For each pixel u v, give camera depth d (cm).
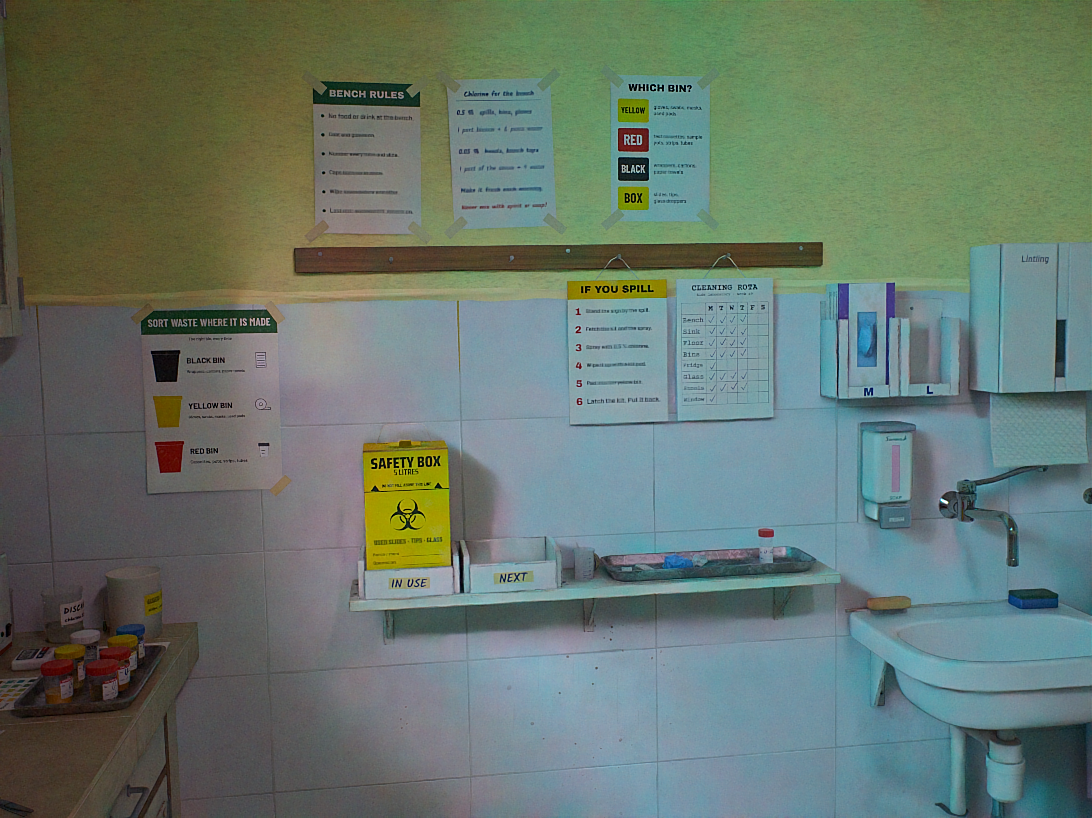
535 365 215.3
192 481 207.4
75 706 160.4
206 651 210.8
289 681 213.6
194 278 205.6
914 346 225.8
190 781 212.5
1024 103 226.4
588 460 218.5
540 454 217.0
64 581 205.8
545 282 215.0
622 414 217.3
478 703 219.5
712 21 215.5
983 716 196.1
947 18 222.6
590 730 223.4
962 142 225.4
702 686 226.1
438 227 211.3
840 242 223.3
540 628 220.0
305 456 210.3
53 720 159.0
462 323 212.5
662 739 225.8
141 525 207.0
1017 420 225.4
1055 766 239.6
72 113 199.8
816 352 223.5
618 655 222.9
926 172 224.8
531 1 210.3
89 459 204.6
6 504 203.1
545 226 214.2
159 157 202.7
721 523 223.7
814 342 223.2
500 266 212.2
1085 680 194.1
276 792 215.1
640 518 221.1
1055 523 234.6
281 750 214.5
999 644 222.7
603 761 224.4
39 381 202.1
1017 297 215.0
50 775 139.6
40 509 204.1
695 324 217.9
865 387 216.5
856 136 222.0
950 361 218.7
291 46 204.5
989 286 219.2
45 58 198.4
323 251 207.1
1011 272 214.4
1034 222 229.0
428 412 213.0
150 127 202.0
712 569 207.9
